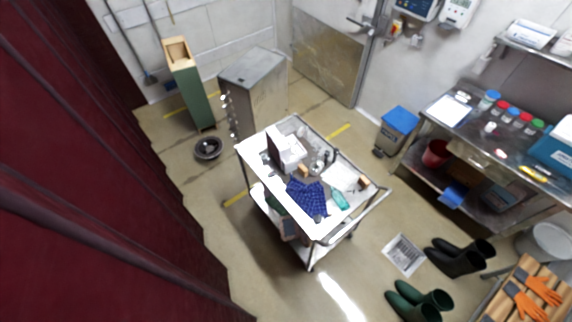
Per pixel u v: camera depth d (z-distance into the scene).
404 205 2.405
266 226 2.289
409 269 2.093
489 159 1.649
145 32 2.724
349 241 2.205
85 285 0.303
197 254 1.345
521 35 1.492
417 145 2.455
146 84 3.045
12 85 0.461
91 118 0.965
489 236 2.226
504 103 1.791
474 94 1.985
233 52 3.550
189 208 2.396
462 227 2.275
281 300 1.940
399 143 2.497
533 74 1.664
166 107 3.223
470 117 1.840
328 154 1.524
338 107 3.210
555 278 1.623
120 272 0.377
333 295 1.959
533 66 1.643
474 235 2.232
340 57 2.833
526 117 1.708
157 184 1.457
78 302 0.287
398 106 2.551
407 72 2.391
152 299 0.450
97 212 0.612
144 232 0.822
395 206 2.400
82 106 0.927
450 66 2.053
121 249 0.383
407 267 2.177
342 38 2.666
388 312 1.891
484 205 2.077
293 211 1.454
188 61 2.312
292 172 1.611
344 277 2.035
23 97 0.478
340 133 2.949
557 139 1.480
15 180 0.380
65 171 0.540
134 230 0.763
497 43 1.729
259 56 2.343
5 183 0.301
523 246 2.067
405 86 2.487
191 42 3.105
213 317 0.793
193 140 2.895
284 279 2.028
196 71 2.314
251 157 1.684
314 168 1.599
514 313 1.510
